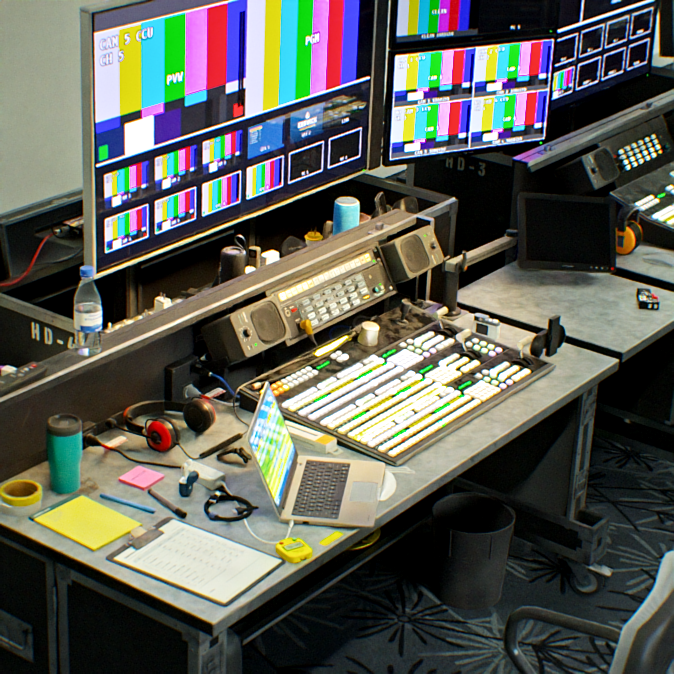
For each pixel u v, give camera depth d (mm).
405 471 4154
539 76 5712
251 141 4955
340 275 4778
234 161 4918
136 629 3704
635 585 5125
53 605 3845
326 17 5080
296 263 4680
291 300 4613
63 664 3901
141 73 4495
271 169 5071
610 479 5728
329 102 5213
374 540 5009
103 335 4188
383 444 4233
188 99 4677
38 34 6373
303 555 3753
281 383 4447
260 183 5047
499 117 5696
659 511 5542
